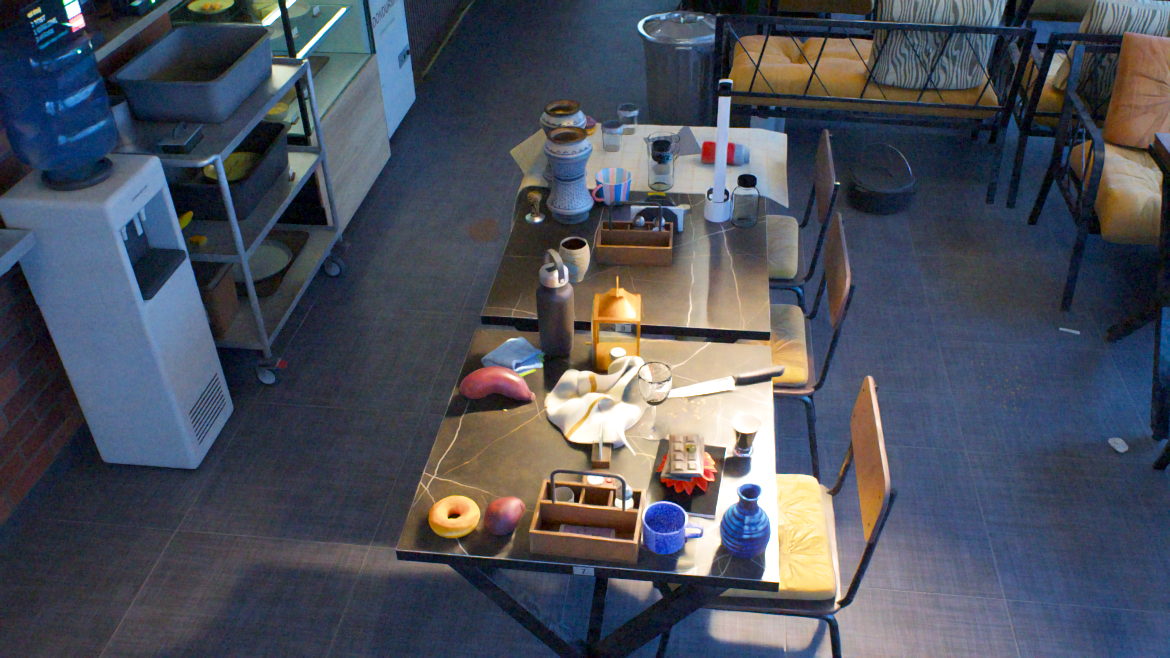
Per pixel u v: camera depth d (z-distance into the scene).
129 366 2.994
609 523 1.994
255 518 3.078
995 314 3.869
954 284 4.041
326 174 3.907
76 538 3.026
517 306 2.668
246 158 3.769
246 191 3.417
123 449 3.212
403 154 5.082
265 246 3.977
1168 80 3.796
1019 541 2.948
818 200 3.219
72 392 3.275
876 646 2.664
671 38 4.936
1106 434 3.312
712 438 2.237
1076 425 3.350
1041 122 4.402
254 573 2.904
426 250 4.327
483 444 2.235
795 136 5.165
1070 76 3.990
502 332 2.575
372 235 4.438
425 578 2.877
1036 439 3.299
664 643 2.334
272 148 3.560
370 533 3.020
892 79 4.410
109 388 3.059
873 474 2.101
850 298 2.635
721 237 2.934
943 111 4.485
